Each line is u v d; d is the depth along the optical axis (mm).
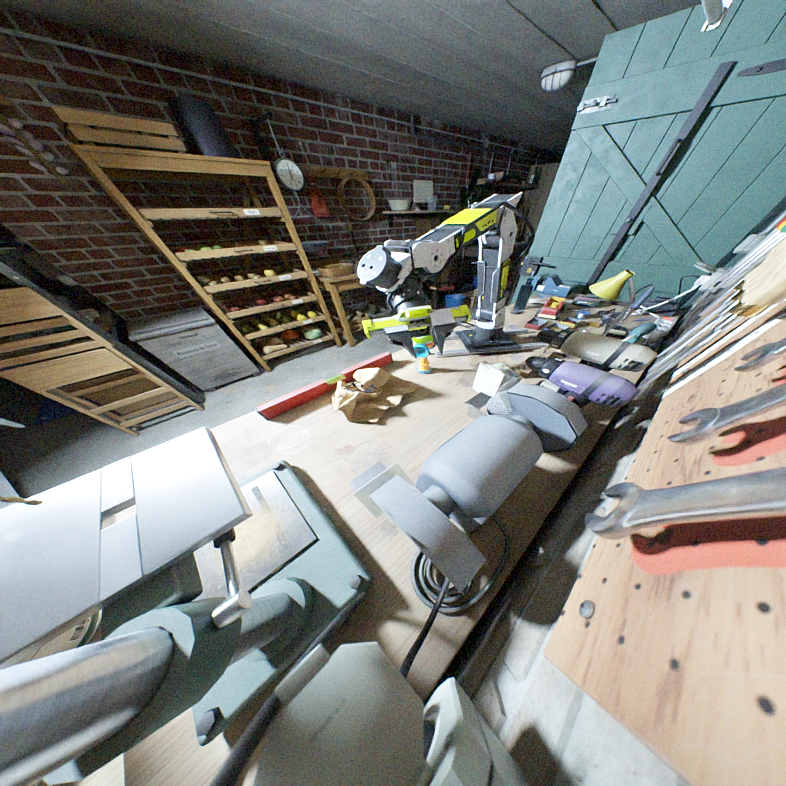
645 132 948
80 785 242
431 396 609
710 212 984
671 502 86
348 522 365
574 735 119
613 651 84
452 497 268
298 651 242
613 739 102
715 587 74
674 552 95
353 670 103
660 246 1135
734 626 63
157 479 220
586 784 98
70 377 1183
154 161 1066
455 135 2305
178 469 228
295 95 1504
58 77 1037
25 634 140
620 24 1057
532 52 1235
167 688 122
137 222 1138
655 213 1063
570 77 1366
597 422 526
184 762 207
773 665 53
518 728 144
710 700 56
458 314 390
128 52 1097
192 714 227
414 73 1407
